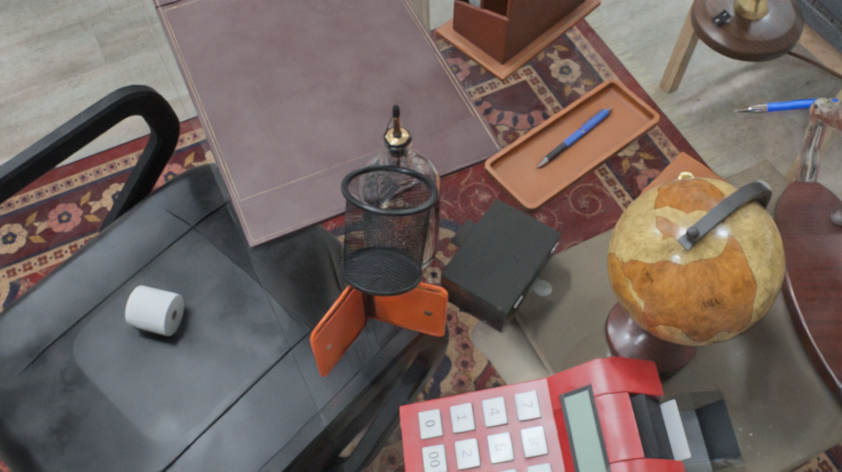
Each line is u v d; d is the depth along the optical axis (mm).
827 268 907
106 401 1079
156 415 1067
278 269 1184
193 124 2018
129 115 1188
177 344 1119
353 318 854
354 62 1099
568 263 960
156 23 2210
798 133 1989
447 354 1692
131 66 2130
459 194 1900
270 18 1144
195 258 1190
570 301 934
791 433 851
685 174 954
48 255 1827
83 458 1047
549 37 1115
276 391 1088
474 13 1062
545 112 2025
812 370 887
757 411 864
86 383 1092
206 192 1261
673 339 724
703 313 683
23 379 1103
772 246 687
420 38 1121
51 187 1924
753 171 1026
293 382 1095
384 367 936
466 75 2091
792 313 892
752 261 673
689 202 694
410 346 955
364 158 1015
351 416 929
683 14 2204
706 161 1948
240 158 1018
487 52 1096
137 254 1200
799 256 916
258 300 1153
